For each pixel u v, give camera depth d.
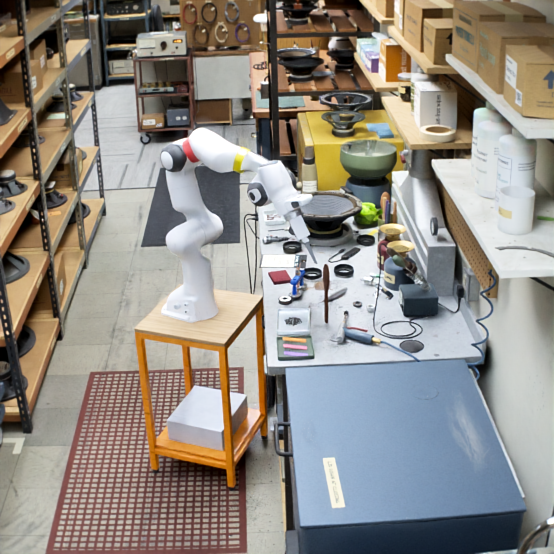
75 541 3.312
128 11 9.800
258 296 3.620
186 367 3.887
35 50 4.648
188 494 3.580
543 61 1.669
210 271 3.417
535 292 2.341
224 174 7.134
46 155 4.736
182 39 7.579
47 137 5.053
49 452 3.844
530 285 2.384
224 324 3.414
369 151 3.912
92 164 5.914
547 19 2.098
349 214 3.527
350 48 5.784
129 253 5.784
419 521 2.065
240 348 4.650
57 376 4.426
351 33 4.554
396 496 2.133
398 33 2.904
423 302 3.007
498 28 1.924
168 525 3.406
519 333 2.503
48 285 4.753
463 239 3.026
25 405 3.907
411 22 2.678
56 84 4.786
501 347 2.700
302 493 2.157
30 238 4.716
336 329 2.971
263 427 3.883
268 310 3.105
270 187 2.884
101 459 3.796
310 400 2.531
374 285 3.169
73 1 5.273
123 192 6.836
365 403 2.509
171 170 3.160
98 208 6.198
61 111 5.564
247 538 3.332
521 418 2.497
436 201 3.279
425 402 2.502
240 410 3.738
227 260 5.646
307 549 2.088
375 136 4.199
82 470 3.728
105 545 3.294
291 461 2.555
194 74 8.160
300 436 2.374
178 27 8.416
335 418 2.446
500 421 2.727
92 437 3.944
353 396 2.543
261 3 8.227
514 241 1.915
